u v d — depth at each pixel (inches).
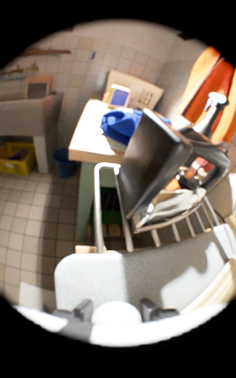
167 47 24.39
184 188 6.14
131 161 5.31
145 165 4.15
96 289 3.27
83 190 13.84
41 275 21.84
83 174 11.85
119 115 11.84
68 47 21.83
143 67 32.96
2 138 34.75
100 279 3.62
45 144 37.25
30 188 39.22
